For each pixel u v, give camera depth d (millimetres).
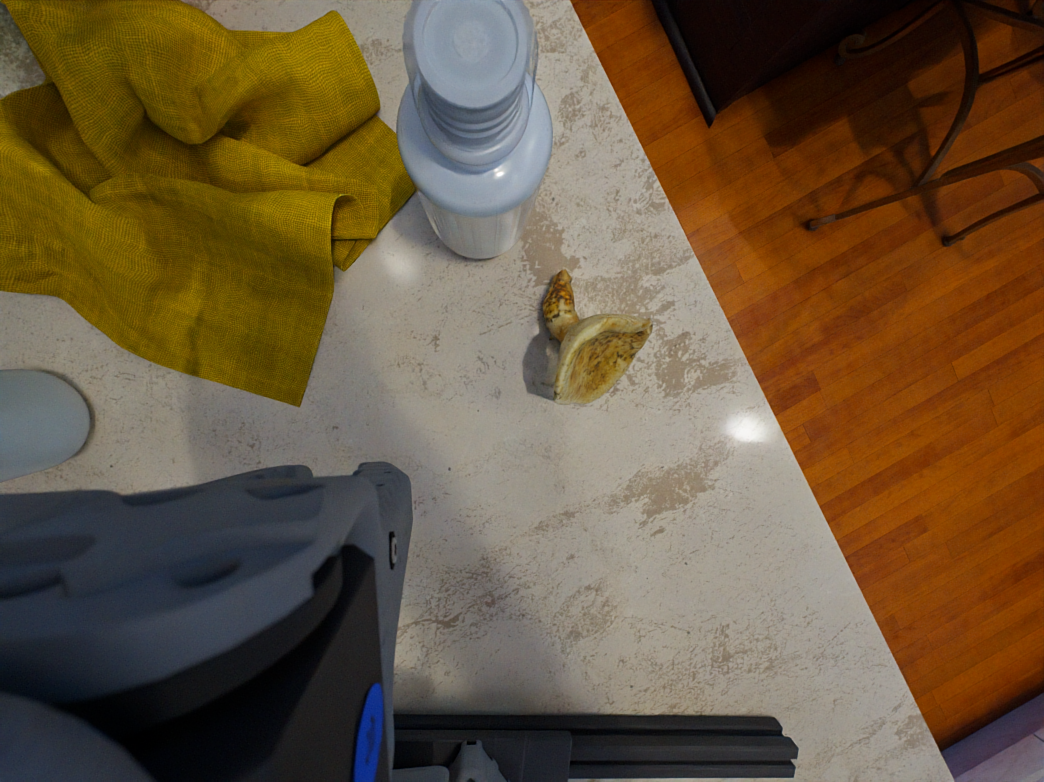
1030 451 1058
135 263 169
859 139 937
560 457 215
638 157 200
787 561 231
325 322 199
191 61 167
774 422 221
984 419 1039
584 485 217
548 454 214
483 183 119
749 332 970
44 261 176
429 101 97
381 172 192
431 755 200
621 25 875
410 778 163
